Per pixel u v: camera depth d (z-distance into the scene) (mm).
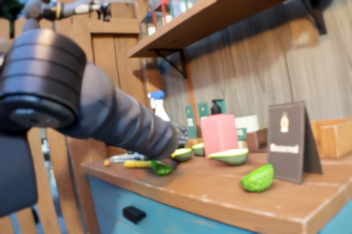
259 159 697
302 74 861
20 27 1139
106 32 1373
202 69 1288
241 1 803
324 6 740
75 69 294
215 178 579
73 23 1263
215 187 508
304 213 307
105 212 1053
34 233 1111
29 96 254
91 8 721
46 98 261
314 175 456
